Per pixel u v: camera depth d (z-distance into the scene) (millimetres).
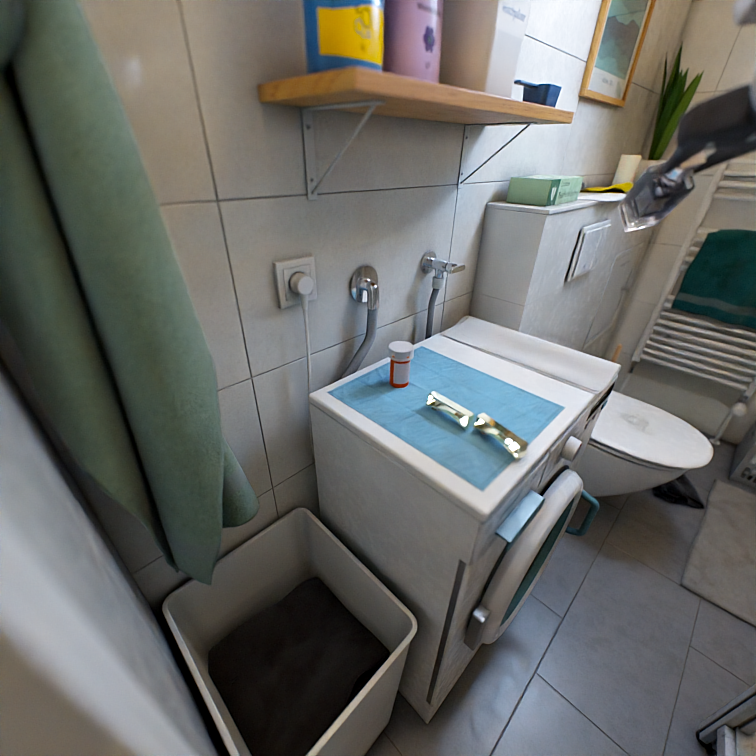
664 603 1217
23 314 364
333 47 433
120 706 174
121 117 331
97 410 412
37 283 344
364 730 761
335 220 679
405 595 753
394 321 921
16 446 267
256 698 788
